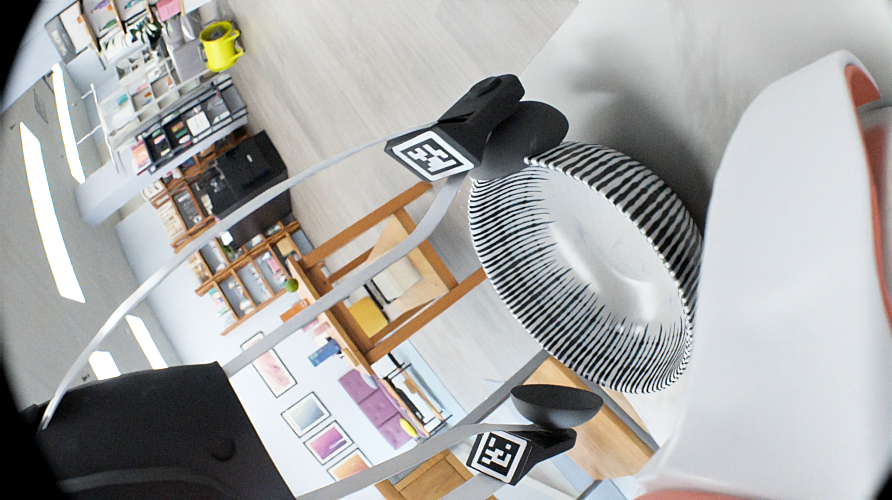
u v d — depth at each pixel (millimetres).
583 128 168
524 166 137
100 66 6311
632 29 125
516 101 137
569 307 206
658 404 230
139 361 4048
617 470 1102
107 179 4523
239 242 5957
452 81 1553
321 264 6636
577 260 204
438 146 122
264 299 6506
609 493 2733
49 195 3309
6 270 1846
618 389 167
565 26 145
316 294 1818
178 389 72
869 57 66
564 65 157
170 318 5846
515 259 206
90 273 3833
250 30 3327
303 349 6517
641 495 51
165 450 63
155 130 4890
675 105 129
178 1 2674
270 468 81
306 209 5453
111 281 4489
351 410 6503
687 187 143
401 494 849
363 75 2079
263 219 5895
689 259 117
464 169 130
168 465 62
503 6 1149
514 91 136
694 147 132
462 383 4053
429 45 1528
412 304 2747
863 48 66
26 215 2538
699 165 134
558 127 140
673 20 111
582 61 149
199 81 5176
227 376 84
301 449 6047
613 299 196
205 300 6148
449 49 1455
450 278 2087
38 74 2106
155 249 6011
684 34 111
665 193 124
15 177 2458
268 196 89
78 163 4904
